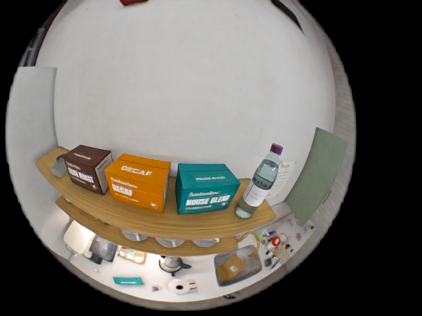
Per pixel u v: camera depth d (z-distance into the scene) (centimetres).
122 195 22.4
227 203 24.5
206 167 29.1
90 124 33.9
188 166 28.8
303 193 33.8
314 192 23.2
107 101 31.7
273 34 21.8
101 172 23.6
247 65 28.1
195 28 24.8
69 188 18.9
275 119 33.3
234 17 21.8
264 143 36.1
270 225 61.7
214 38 25.8
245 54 26.9
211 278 23.8
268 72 28.1
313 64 20.8
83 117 33.0
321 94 26.2
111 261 25.4
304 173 39.4
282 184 44.7
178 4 20.8
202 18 23.2
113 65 28.1
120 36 24.7
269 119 33.3
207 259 43.2
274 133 34.9
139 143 35.9
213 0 19.2
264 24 20.6
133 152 37.0
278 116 32.9
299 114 32.1
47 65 20.9
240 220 20.7
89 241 24.3
